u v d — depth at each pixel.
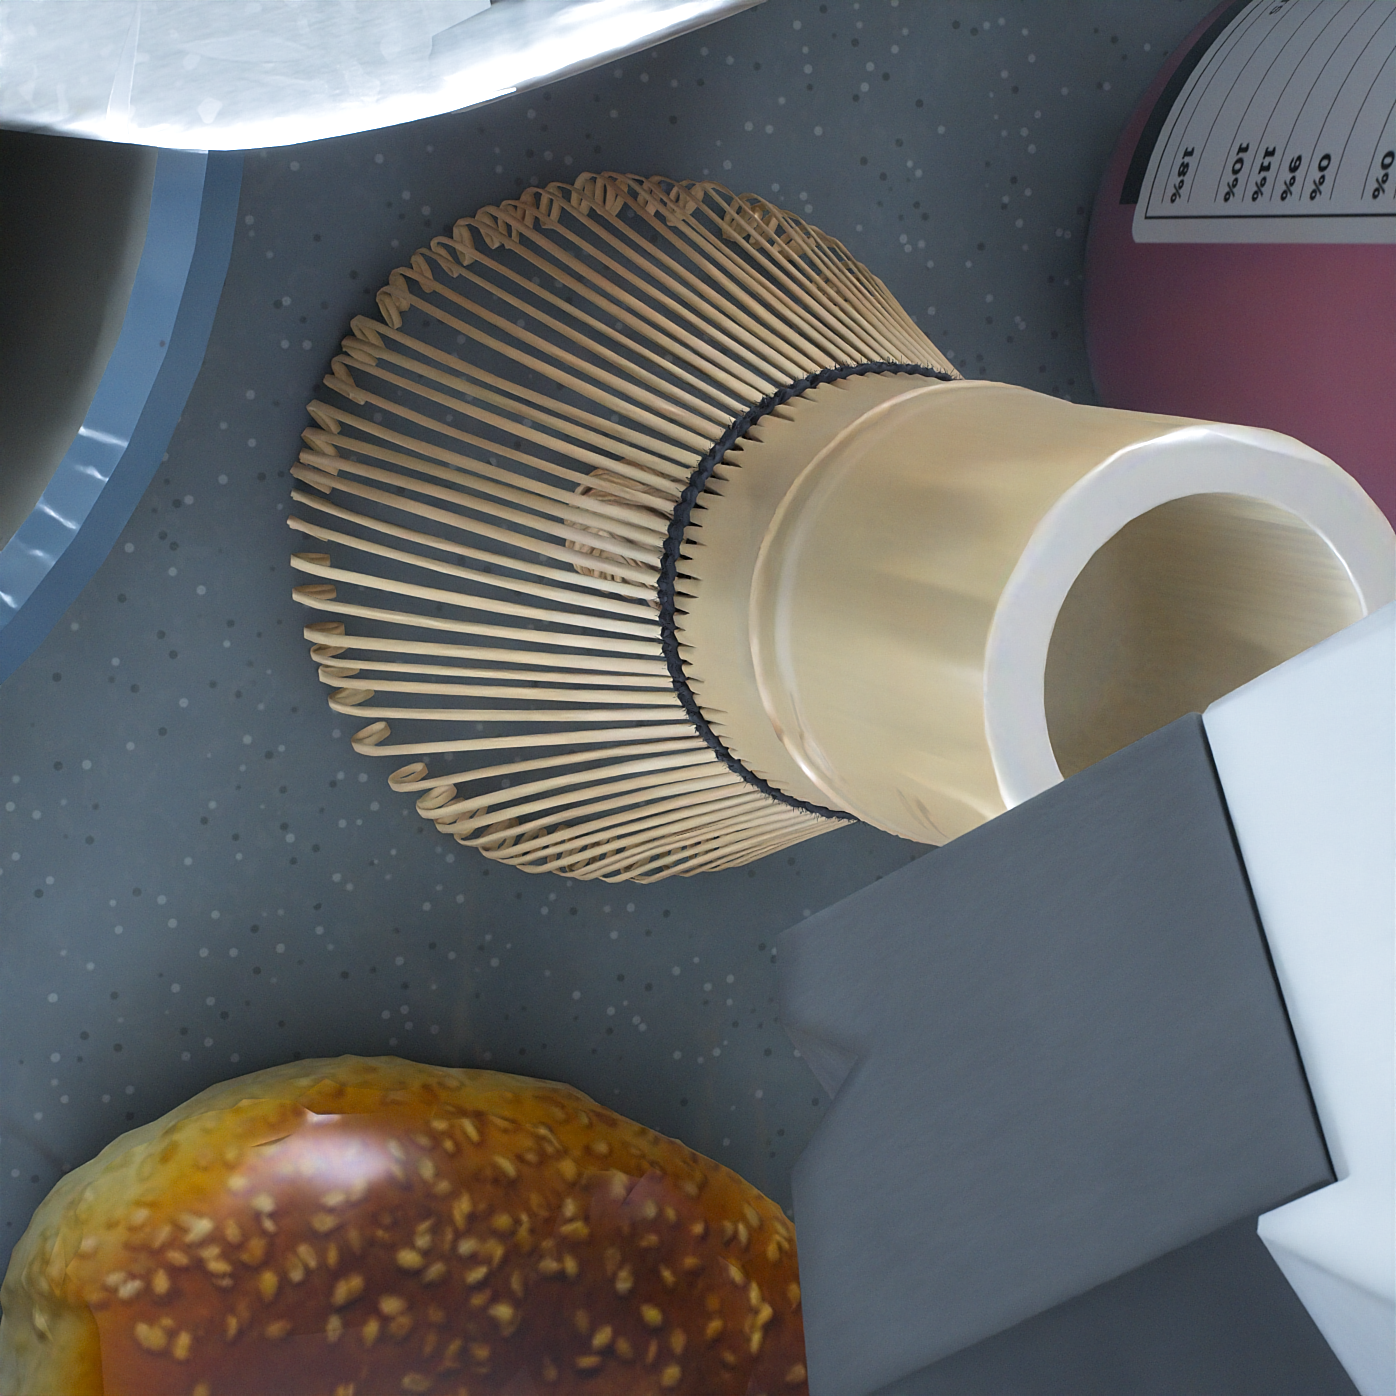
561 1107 0.292
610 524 0.249
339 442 0.281
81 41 0.166
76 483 0.170
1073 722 0.231
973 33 0.309
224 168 0.170
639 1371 0.287
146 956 0.293
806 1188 0.059
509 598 0.300
